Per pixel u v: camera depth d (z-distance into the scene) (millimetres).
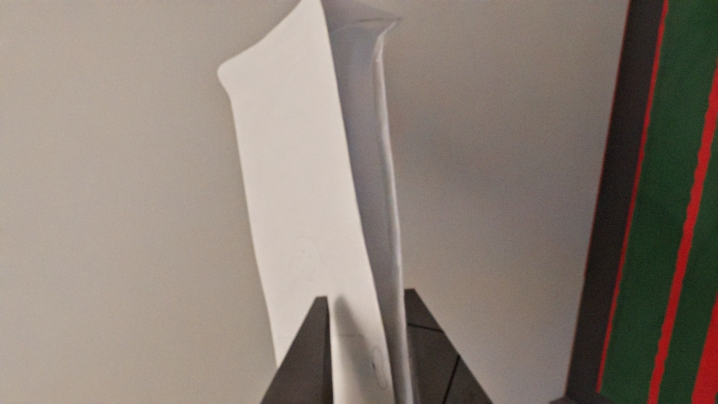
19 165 257
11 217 260
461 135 399
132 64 272
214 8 287
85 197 275
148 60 276
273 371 360
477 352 466
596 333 515
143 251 297
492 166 423
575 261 511
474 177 416
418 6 353
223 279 326
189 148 297
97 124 270
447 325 438
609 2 451
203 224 311
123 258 292
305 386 162
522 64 415
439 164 394
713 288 415
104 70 266
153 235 298
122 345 303
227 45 295
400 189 381
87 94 265
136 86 276
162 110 285
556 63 434
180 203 301
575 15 433
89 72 263
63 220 272
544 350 518
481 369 474
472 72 390
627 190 477
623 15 464
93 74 264
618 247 488
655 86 447
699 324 426
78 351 291
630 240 476
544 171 457
